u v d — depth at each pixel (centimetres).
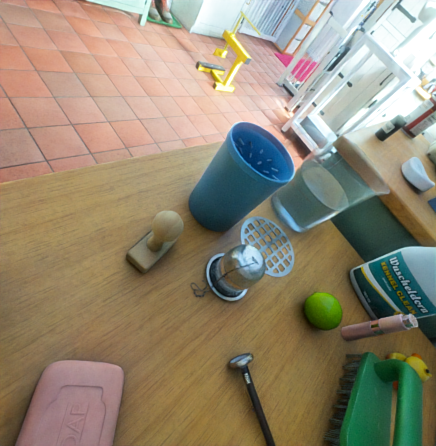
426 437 36.5
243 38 338.3
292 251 43.0
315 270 43.5
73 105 136.0
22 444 16.4
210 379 26.3
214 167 30.5
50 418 17.4
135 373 23.4
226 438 24.3
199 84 215.2
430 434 37.2
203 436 23.5
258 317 33.0
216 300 31.3
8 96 119.7
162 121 165.7
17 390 19.2
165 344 25.9
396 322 32.6
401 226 49.7
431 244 46.4
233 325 30.7
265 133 32.6
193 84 210.2
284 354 32.1
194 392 24.9
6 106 116.4
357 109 247.2
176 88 194.4
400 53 179.9
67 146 121.3
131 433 21.1
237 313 31.8
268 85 293.7
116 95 156.8
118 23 201.9
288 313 35.8
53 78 139.0
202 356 27.1
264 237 41.3
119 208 31.2
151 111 165.4
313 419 29.5
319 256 46.1
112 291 26.0
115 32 193.0
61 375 18.9
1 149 105.2
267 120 244.0
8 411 18.5
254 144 33.8
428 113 75.6
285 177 31.0
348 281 46.5
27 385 19.6
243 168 26.7
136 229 30.9
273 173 33.8
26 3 160.4
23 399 19.1
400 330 32.5
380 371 32.7
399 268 39.8
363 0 405.3
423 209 50.6
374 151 54.6
